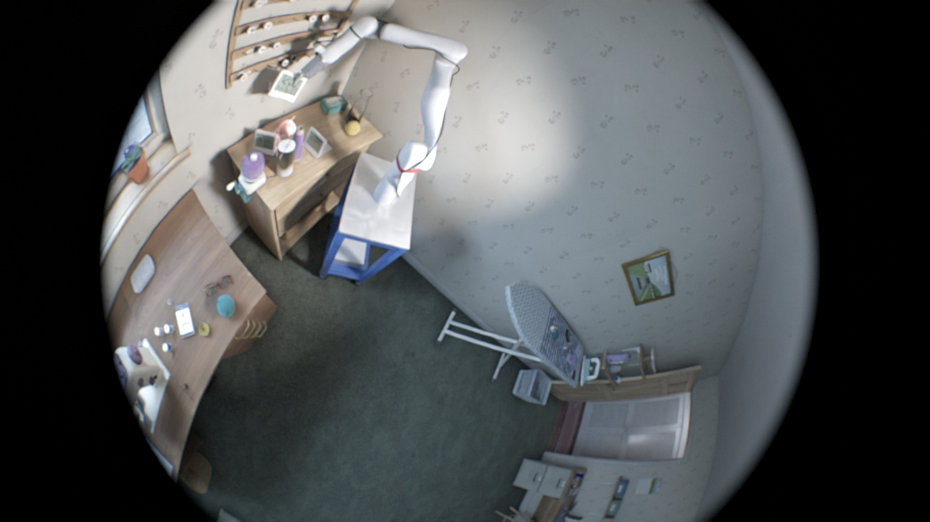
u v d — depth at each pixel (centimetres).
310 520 52.9
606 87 51.0
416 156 64.3
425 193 126.4
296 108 70.9
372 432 121.6
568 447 266.5
